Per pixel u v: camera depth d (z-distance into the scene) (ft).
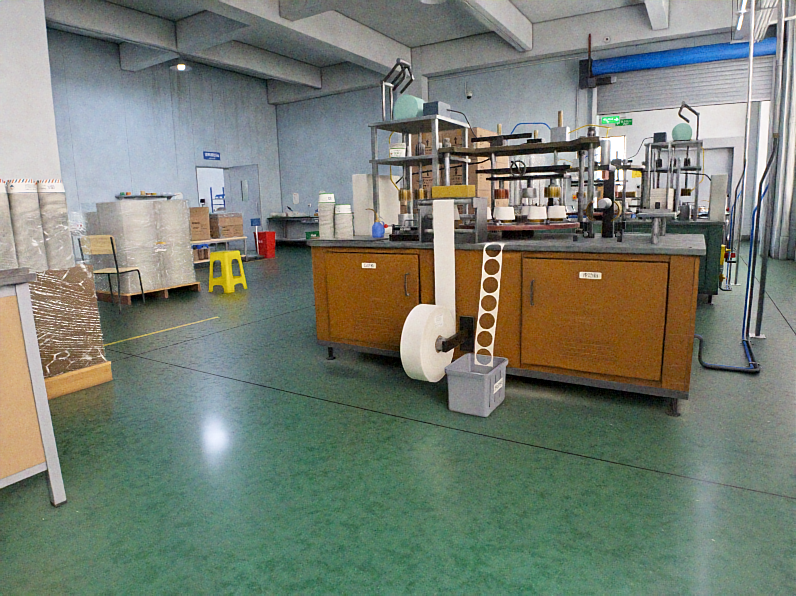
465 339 8.961
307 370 10.392
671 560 4.511
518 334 8.613
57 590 4.302
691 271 7.079
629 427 7.299
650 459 6.358
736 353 10.545
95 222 18.997
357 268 10.073
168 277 19.951
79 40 30.087
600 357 7.900
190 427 7.750
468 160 11.544
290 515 5.443
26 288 5.209
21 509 5.549
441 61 35.134
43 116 15.828
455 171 18.982
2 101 14.768
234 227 31.743
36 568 4.580
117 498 5.796
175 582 4.432
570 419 7.659
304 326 14.278
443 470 6.309
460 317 9.090
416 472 6.281
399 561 4.678
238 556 4.785
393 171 39.784
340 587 4.360
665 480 5.854
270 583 4.420
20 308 5.170
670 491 5.622
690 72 28.183
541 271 8.163
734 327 12.680
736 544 4.661
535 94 33.165
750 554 4.508
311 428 7.635
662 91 29.181
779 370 9.386
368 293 10.037
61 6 23.620
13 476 5.207
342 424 7.751
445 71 35.336
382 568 4.589
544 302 8.223
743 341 11.213
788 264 24.281
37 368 5.352
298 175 44.877
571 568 4.490
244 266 30.009
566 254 7.966
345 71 39.362
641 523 5.081
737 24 23.282
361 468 6.417
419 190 11.304
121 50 32.204
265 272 26.814
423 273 9.378
